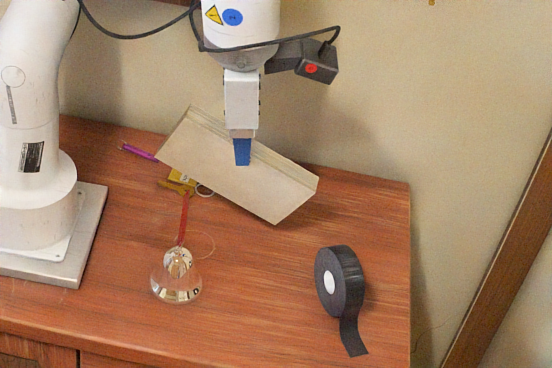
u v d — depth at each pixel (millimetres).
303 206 1179
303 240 1130
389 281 1099
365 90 1166
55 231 1006
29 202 968
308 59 882
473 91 1146
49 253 1009
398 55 1124
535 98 1140
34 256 1001
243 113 909
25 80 865
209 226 1120
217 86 1189
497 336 1422
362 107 1184
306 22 1108
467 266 1357
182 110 1222
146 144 1222
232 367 960
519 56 1101
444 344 1486
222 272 1064
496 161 1217
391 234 1166
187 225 1115
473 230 1307
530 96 1139
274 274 1076
